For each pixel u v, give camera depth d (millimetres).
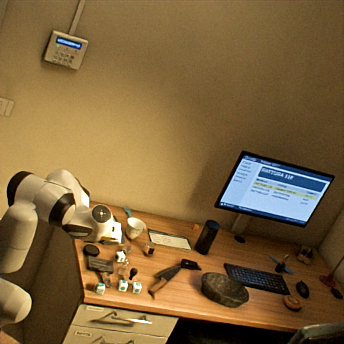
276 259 3219
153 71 2738
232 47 2765
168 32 2660
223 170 3101
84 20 2550
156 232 2978
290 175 3025
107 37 2610
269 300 2878
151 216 3108
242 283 2893
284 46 2821
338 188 3335
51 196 1864
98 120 2800
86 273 2516
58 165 2873
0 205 2913
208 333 2945
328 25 2817
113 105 2779
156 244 2906
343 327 2570
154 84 2771
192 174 3070
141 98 2792
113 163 2935
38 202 1860
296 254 3373
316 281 3205
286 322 2780
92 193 2995
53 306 2751
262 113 2980
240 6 2673
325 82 2970
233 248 3158
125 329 2560
